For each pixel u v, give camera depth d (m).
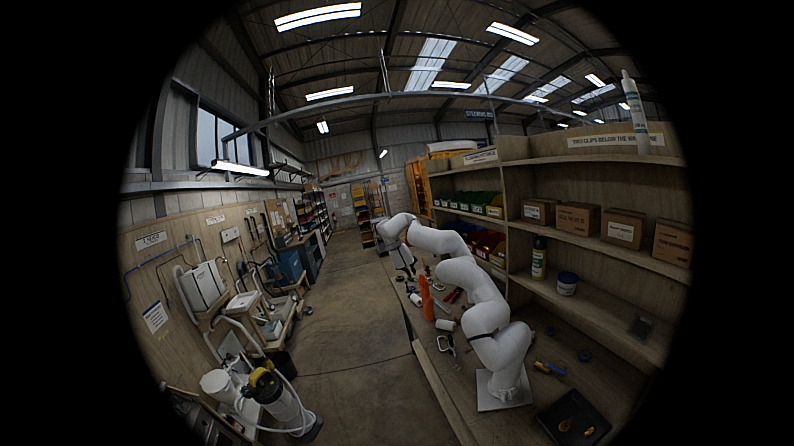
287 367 1.565
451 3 2.585
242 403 0.907
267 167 4.030
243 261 2.154
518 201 0.838
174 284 0.895
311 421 1.064
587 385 0.399
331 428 1.076
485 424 0.444
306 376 1.663
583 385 0.410
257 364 1.761
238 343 1.556
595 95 6.051
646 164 0.285
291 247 3.781
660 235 0.217
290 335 2.356
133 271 0.424
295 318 2.807
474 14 2.954
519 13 2.552
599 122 7.196
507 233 0.858
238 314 1.593
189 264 1.164
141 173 0.537
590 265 0.614
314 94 3.884
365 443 0.953
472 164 1.336
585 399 0.335
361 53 4.311
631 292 0.406
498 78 6.246
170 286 0.837
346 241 7.291
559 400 0.395
